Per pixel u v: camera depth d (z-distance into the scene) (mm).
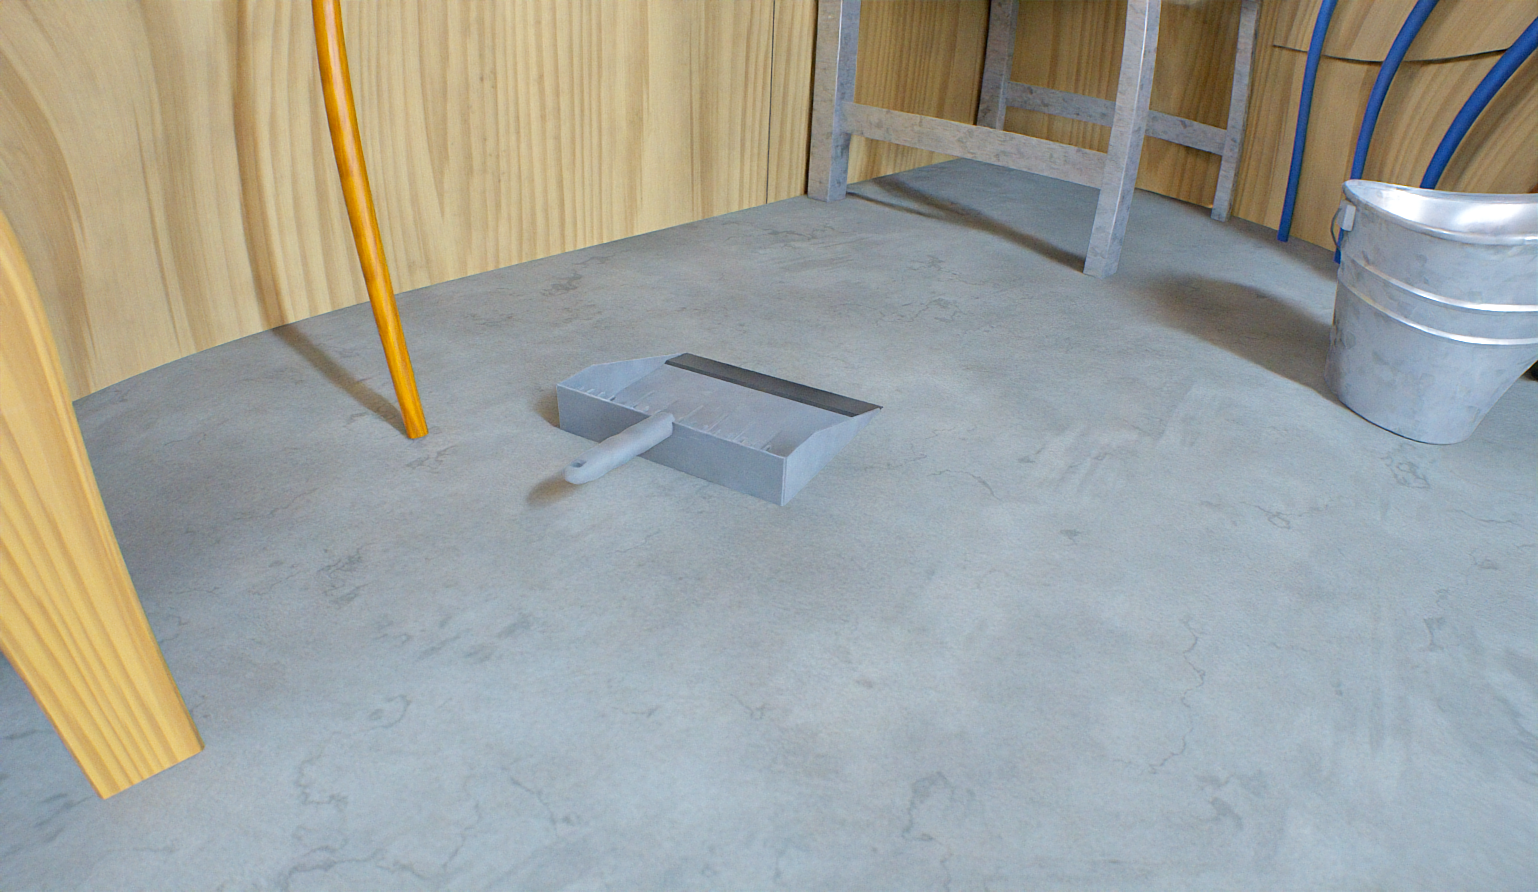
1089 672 569
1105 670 570
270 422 829
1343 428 874
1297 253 1432
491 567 649
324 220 1019
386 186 1057
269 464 764
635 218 1346
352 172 701
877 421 857
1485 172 1252
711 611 612
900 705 541
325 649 570
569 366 949
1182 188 1667
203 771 474
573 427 817
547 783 486
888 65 1611
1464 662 562
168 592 609
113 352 889
